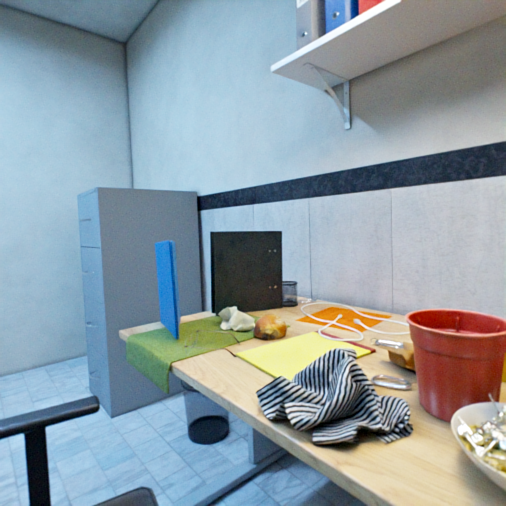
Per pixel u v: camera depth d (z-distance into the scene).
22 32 2.606
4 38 2.535
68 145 2.824
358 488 0.441
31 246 2.671
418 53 1.140
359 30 1.000
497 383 0.544
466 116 1.044
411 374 0.744
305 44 1.144
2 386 2.404
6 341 2.580
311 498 1.321
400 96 1.196
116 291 1.938
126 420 1.913
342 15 1.029
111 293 1.920
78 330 2.901
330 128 1.433
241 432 1.762
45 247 2.732
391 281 1.266
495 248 1.007
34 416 0.740
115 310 1.936
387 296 1.282
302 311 1.308
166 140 2.598
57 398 2.199
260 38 1.726
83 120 2.893
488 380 0.535
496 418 0.504
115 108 3.061
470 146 1.041
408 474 0.450
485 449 0.426
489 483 0.430
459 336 0.524
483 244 1.030
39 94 2.685
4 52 2.537
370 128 1.292
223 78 1.989
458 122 1.062
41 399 2.193
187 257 2.226
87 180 2.923
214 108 2.079
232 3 1.880
